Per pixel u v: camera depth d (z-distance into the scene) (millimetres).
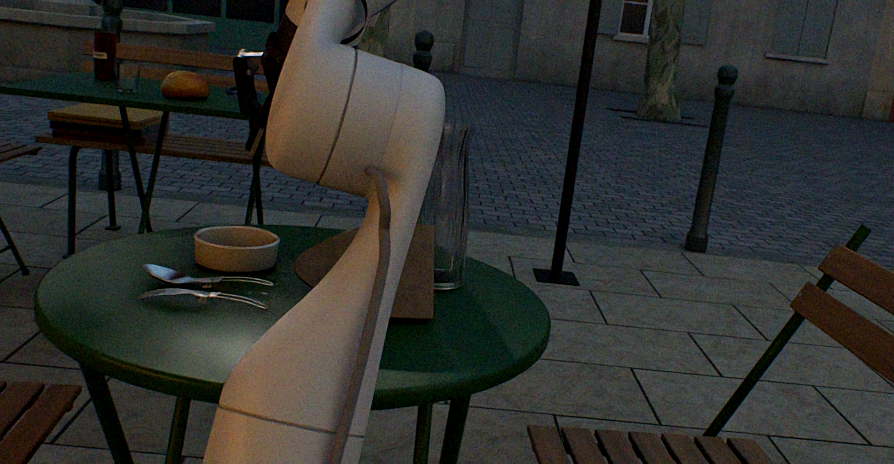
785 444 2440
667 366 2912
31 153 2923
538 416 2435
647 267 4113
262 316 958
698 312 3524
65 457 1964
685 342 3159
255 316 956
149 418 2181
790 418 2613
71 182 3254
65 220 3797
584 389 2653
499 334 986
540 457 1235
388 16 5961
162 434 2112
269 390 506
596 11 3478
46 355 2470
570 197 3667
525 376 2700
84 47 3532
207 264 1087
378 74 547
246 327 922
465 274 1197
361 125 536
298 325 526
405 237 547
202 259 1090
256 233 1171
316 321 524
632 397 2634
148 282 1024
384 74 549
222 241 1166
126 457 1027
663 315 3438
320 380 510
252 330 916
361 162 546
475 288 1141
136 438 2080
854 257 1262
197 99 2662
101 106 3439
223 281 1024
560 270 3748
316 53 542
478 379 869
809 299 1302
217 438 515
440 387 839
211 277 1031
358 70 543
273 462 496
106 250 1125
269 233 1160
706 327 3354
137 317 916
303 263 960
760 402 2704
